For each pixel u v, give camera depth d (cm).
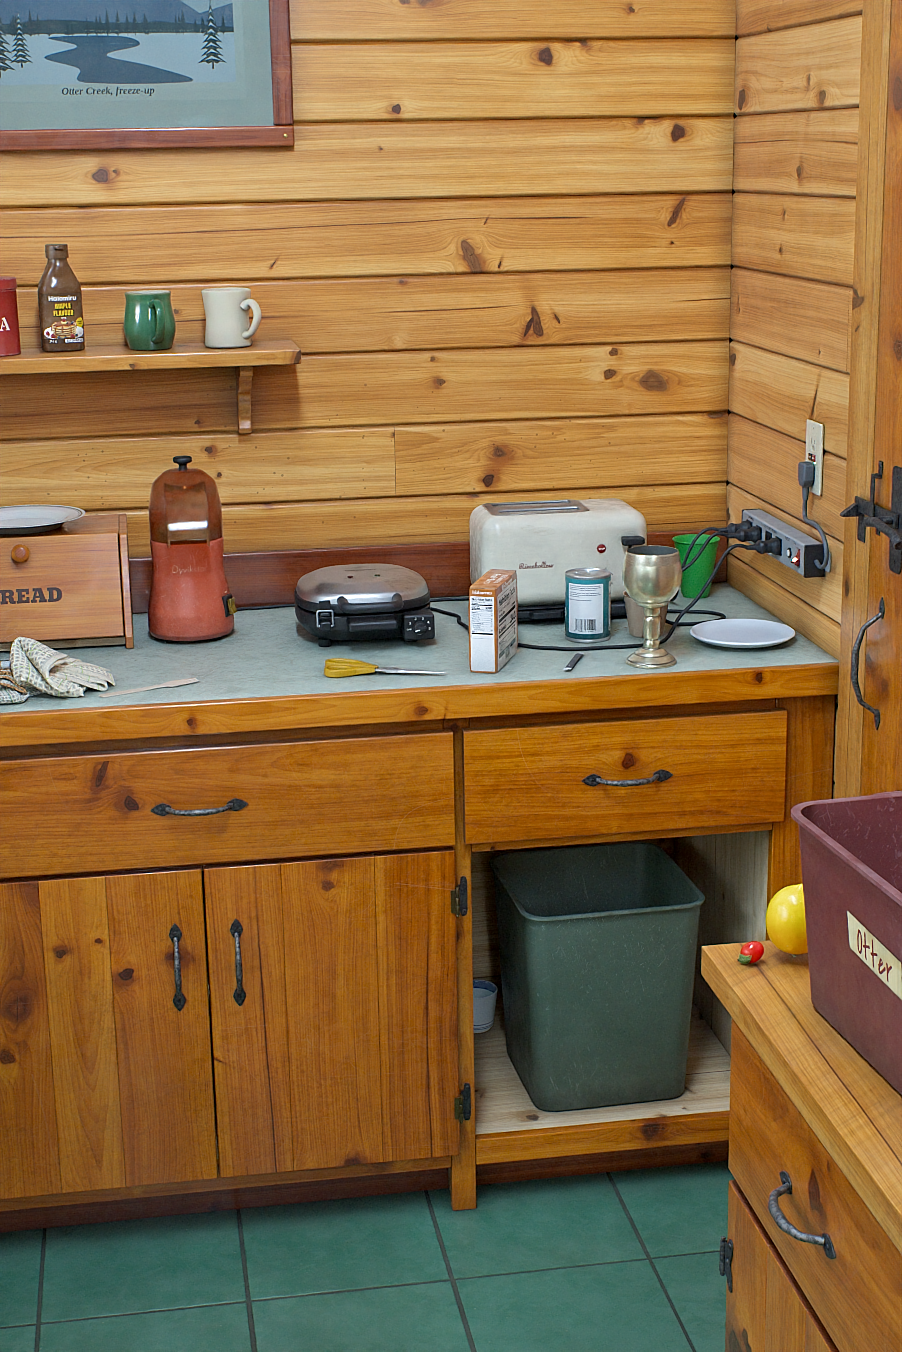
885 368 275.4
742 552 352.5
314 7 326.7
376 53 330.1
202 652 318.3
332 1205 323.3
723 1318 290.1
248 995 303.1
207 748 292.0
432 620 317.6
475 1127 322.3
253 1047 305.4
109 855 293.7
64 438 338.8
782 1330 183.2
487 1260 306.4
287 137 329.2
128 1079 303.4
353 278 339.5
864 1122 161.3
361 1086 310.1
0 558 318.2
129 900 296.0
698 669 302.3
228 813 295.0
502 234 341.3
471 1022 312.6
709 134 342.6
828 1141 162.7
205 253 334.0
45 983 297.3
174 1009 301.7
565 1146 321.1
